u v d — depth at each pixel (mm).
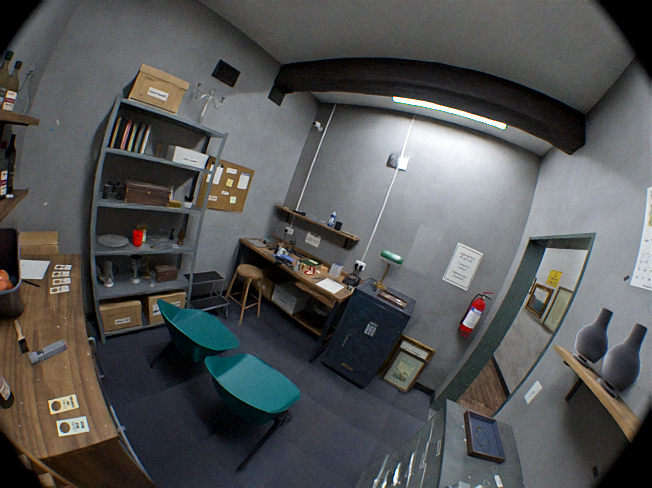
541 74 610
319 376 1935
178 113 1349
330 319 1960
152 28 752
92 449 178
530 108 817
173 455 690
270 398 1097
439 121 1934
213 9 981
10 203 251
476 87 1004
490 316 1636
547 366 570
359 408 1633
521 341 2432
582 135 612
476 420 609
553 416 345
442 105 1327
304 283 2093
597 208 508
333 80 1616
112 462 229
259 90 1866
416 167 2106
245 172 2233
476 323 1781
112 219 1225
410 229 2162
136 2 502
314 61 1678
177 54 1048
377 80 1383
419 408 1742
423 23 803
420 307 2100
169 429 844
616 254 333
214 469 731
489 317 1649
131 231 1410
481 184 1760
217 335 1455
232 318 2341
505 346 2881
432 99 1315
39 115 413
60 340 348
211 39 1175
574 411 256
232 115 1782
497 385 2289
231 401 806
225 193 2130
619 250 316
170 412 967
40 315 352
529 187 1481
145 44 798
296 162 2867
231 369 1182
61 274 598
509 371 2315
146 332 1511
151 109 952
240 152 2072
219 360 1090
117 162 1104
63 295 522
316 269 2458
